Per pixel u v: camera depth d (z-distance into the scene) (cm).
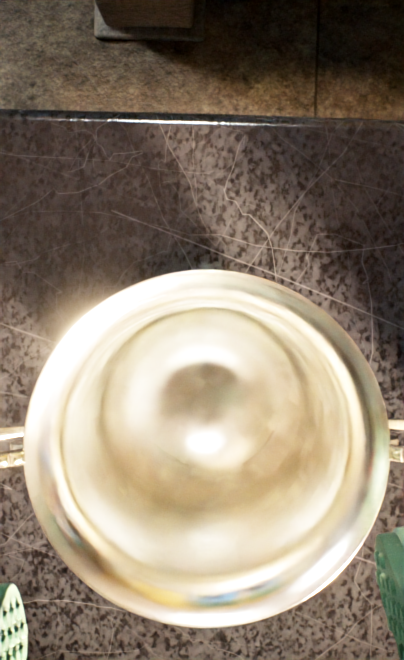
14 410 29.0
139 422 28.2
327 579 22.1
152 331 27.2
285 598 22.3
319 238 28.4
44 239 28.3
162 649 30.0
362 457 22.2
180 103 100.2
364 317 28.7
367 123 28.0
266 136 28.0
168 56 99.6
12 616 16.0
